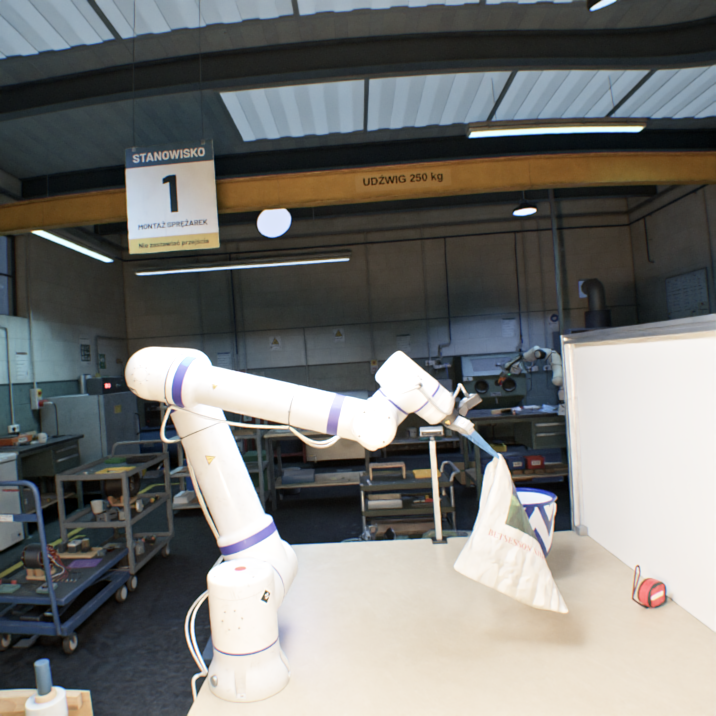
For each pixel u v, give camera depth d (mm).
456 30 3679
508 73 4266
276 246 8435
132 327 8532
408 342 8341
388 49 3771
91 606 2830
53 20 3133
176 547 4345
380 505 3929
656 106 4864
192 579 3640
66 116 4491
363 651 1339
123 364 8345
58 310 6569
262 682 1153
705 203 6196
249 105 4586
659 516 1511
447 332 8318
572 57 3659
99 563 3081
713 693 1038
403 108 4808
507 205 8281
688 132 5523
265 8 3251
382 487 3805
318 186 3390
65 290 6763
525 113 5018
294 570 1427
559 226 8247
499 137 5615
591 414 1977
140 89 3792
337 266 8393
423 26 3620
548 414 5101
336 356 8392
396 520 4138
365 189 3377
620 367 1725
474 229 8303
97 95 3806
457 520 4591
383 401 1289
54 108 3889
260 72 3811
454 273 8315
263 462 5583
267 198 3404
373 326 8367
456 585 1702
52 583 2526
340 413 1181
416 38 3756
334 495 5729
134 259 8444
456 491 5579
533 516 1634
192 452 1374
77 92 3871
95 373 7238
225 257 8448
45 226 3434
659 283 7484
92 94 3866
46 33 3233
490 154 5564
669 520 1453
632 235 8142
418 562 1920
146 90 3809
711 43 3670
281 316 8430
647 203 7579
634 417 1649
